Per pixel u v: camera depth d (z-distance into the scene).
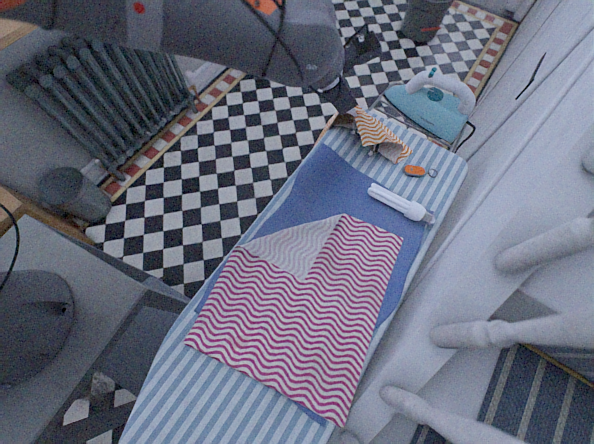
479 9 2.407
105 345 0.625
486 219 0.519
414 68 2.123
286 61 0.378
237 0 0.324
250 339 0.577
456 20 2.346
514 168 0.538
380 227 0.678
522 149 0.553
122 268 1.100
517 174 0.507
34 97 1.126
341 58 0.487
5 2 0.242
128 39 0.325
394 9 2.386
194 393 0.541
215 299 0.606
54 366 0.597
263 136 1.861
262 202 1.673
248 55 0.362
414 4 2.038
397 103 0.822
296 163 1.781
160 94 1.691
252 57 0.365
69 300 0.638
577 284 0.445
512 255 0.378
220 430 0.520
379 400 0.539
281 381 0.545
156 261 1.527
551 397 0.565
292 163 1.781
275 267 0.636
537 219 0.386
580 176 0.360
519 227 0.395
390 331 0.672
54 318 0.596
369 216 0.688
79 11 0.277
